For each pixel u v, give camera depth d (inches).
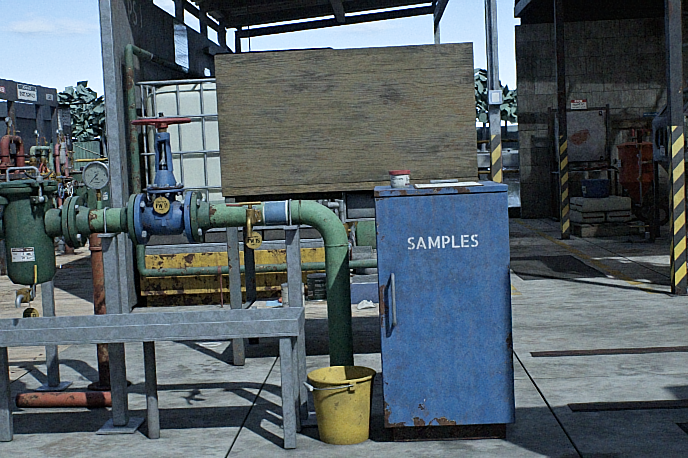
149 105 265.19
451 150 182.21
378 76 181.79
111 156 256.60
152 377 140.21
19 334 132.73
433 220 129.46
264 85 182.79
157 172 143.39
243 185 184.30
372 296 194.37
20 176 411.47
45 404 161.43
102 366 173.71
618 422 138.40
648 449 125.78
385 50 181.40
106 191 524.81
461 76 181.16
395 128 182.35
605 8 512.36
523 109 517.11
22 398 161.92
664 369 168.77
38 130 480.11
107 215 143.94
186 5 396.27
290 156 183.54
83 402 160.33
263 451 132.45
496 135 250.87
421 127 182.14
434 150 182.34
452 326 130.37
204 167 264.50
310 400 158.67
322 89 182.39
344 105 182.44
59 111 512.29
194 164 264.56
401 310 130.50
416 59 181.28
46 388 174.01
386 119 182.30
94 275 172.81
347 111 182.49
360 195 186.47
